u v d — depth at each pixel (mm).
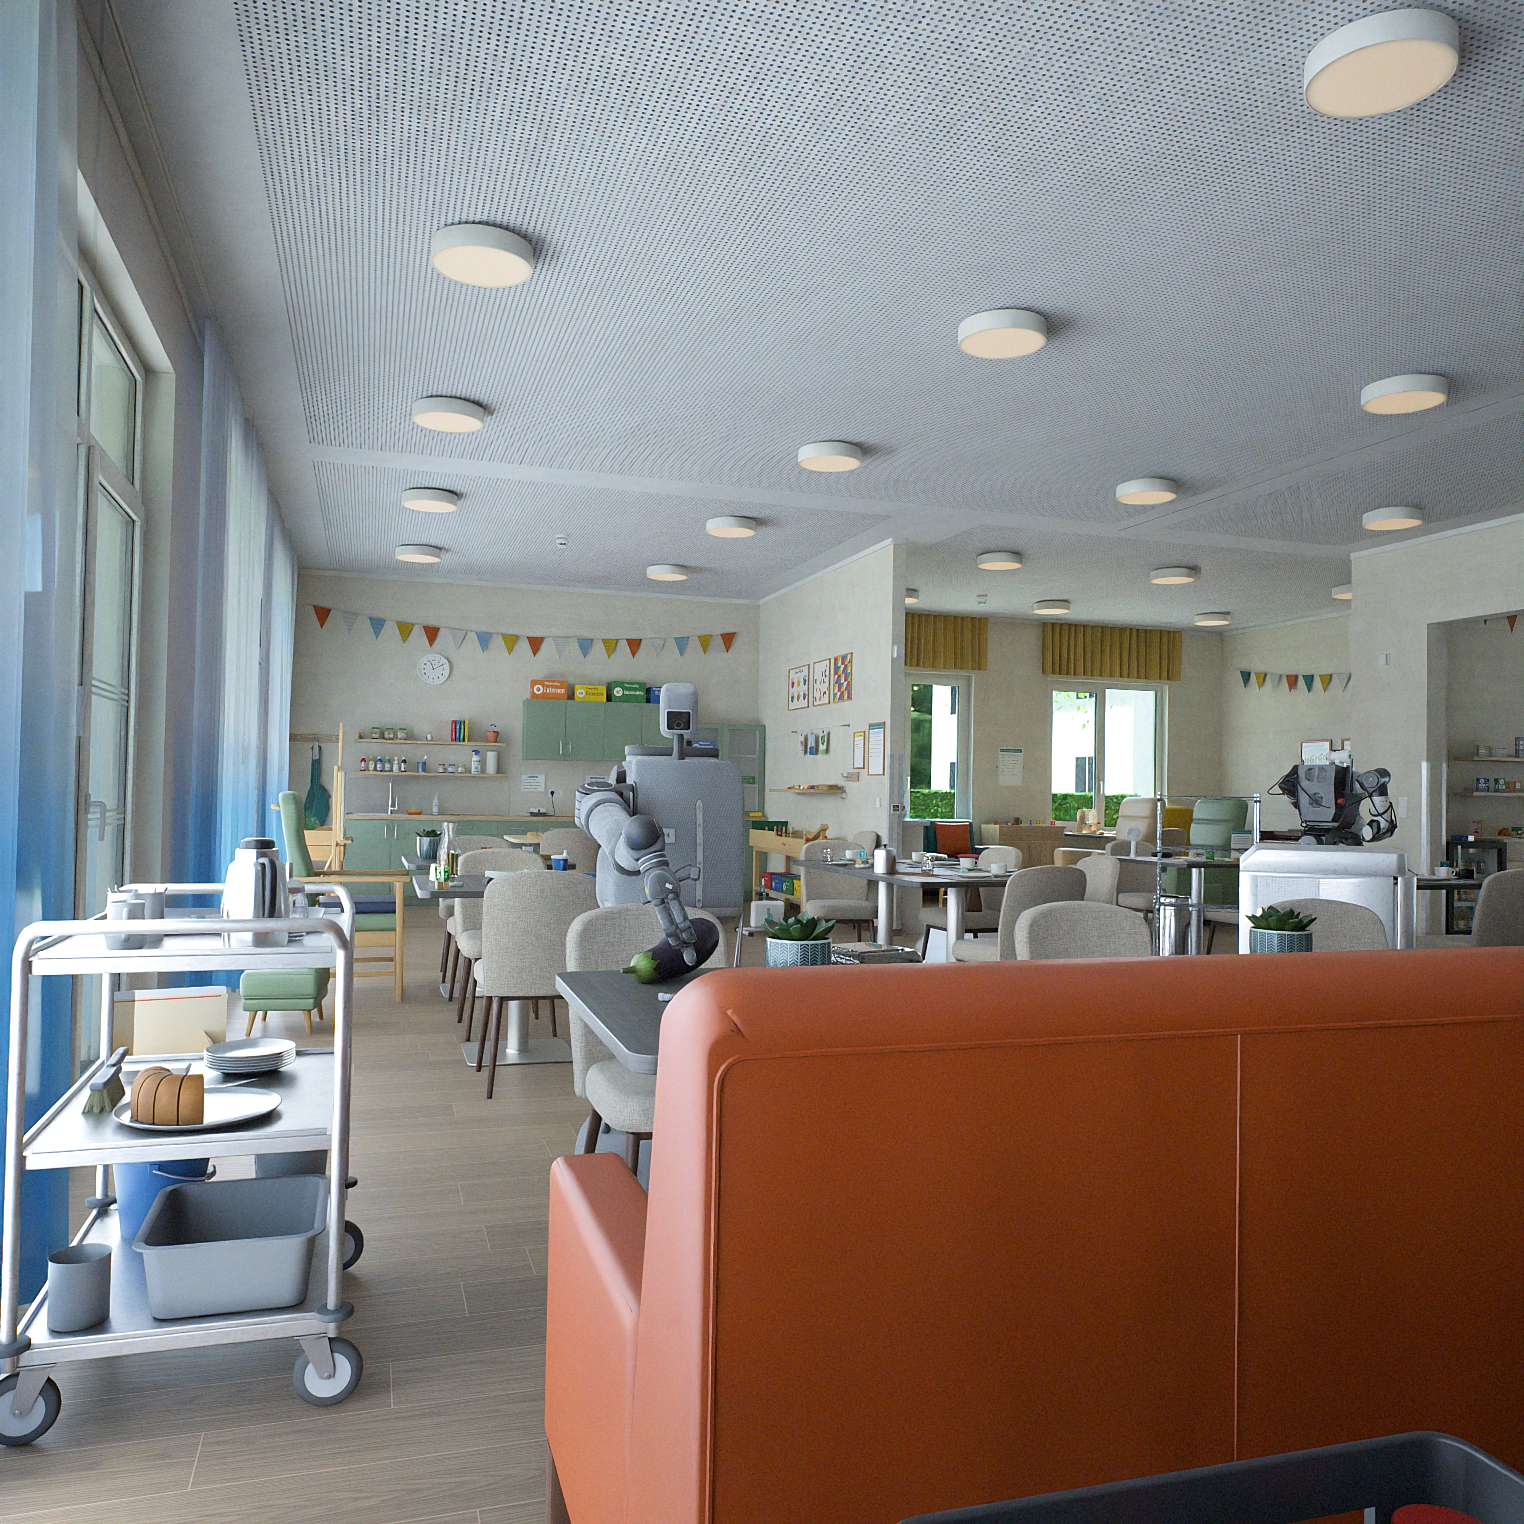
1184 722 15177
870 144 3989
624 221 4560
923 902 13210
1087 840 14721
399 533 10271
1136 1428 1137
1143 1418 1140
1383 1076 1235
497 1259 2987
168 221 4630
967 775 14369
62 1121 2296
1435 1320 1249
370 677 12210
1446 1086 1259
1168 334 5567
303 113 3867
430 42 3486
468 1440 2156
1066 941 3547
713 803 3564
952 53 3502
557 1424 1628
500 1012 4611
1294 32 3367
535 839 10043
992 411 6725
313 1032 5678
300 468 8216
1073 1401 1120
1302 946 2679
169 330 4995
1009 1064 1103
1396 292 5064
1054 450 7457
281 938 2292
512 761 12628
